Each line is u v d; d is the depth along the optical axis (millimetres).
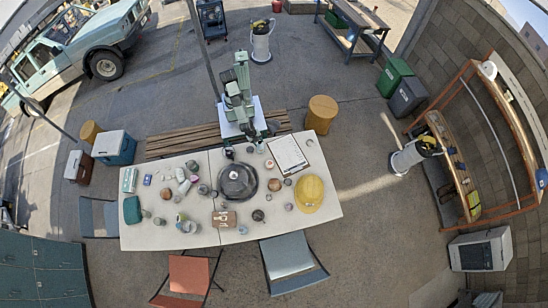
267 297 1583
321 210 1304
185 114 2605
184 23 3896
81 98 2947
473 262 1080
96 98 2893
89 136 2052
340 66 3034
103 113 2698
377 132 2438
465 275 1333
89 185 2098
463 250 1301
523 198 648
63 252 1224
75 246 1475
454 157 1638
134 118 2609
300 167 1442
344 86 2816
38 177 2089
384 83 2603
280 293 981
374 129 2460
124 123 2575
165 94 2800
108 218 1488
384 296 1475
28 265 608
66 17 6426
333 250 1796
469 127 1525
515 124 698
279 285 1088
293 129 2466
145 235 1205
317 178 1280
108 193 2063
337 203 1322
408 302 1373
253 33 2567
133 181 1356
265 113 2037
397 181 2111
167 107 2676
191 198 1351
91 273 1511
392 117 2556
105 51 2504
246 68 1431
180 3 4639
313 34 3493
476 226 1373
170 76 2990
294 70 2965
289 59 3095
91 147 2389
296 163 1464
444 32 1490
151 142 1919
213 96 2738
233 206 1328
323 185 1292
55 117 2771
